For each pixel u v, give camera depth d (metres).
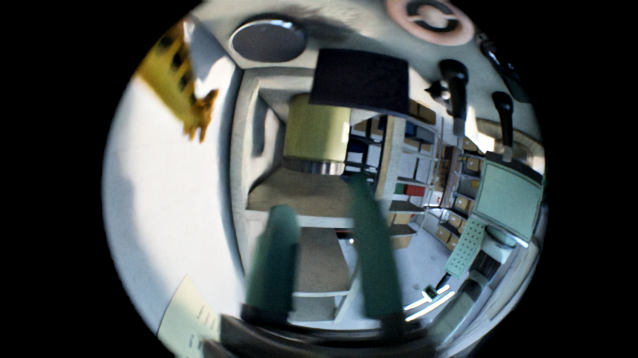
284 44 0.111
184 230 0.134
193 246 0.151
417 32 0.052
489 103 0.090
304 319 0.514
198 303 0.114
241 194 0.288
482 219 0.199
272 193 0.437
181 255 0.116
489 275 0.143
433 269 1.646
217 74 0.138
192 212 0.158
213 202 0.227
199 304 0.115
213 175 0.220
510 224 0.109
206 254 0.186
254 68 0.209
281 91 0.321
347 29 0.093
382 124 1.424
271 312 0.054
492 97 0.068
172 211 0.110
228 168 0.282
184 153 0.128
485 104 0.103
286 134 0.402
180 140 0.113
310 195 0.471
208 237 0.202
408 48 0.098
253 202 0.347
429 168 3.071
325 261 0.595
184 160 0.131
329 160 0.391
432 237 2.668
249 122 0.262
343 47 0.136
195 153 0.155
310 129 0.350
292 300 0.065
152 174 0.070
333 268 0.556
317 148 0.364
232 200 0.288
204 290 0.148
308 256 0.613
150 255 0.052
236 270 0.314
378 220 0.051
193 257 0.145
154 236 0.068
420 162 2.981
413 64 0.129
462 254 0.343
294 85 0.282
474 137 0.275
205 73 0.108
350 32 0.098
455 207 2.182
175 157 0.110
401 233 1.673
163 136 0.078
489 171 0.182
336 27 0.092
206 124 0.051
